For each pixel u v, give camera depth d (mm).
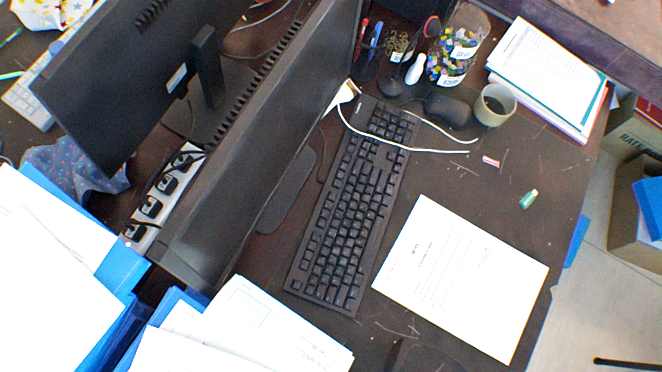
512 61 1024
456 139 957
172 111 889
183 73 743
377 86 982
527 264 877
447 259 864
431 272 851
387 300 824
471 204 912
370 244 835
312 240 822
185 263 510
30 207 567
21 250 542
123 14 539
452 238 880
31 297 525
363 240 835
